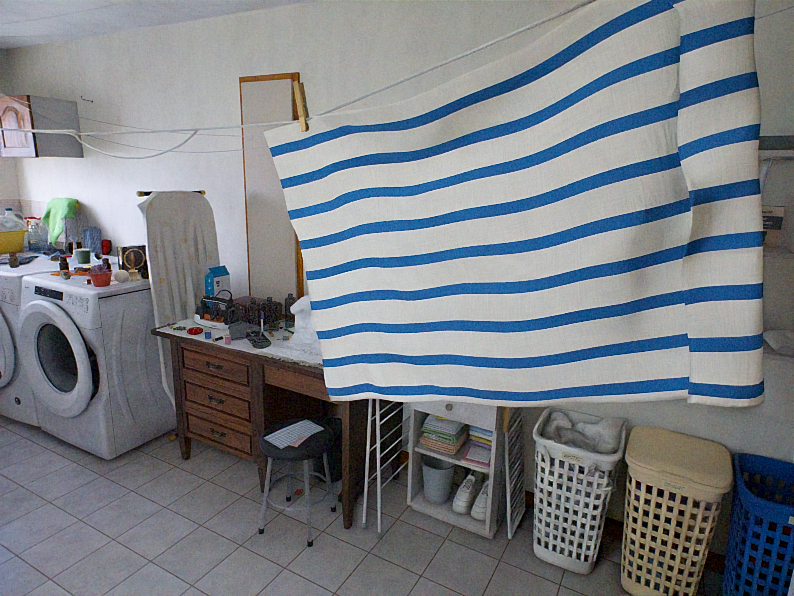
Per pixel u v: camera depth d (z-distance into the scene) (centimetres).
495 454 213.4
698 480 176.3
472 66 223.5
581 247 58.0
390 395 77.9
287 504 248.3
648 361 59.7
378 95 248.6
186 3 268.2
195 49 301.3
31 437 303.7
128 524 232.1
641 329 59.1
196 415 271.0
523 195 60.6
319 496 255.0
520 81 58.7
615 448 206.9
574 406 230.9
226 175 309.2
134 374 283.8
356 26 247.2
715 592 204.3
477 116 62.9
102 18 302.1
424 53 233.1
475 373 68.8
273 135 78.1
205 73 301.2
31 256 337.1
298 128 77.4
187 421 275.0
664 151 52.8
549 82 57.9
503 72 58.2
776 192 180.4
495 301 65.0
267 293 307.0
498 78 58.7
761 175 181.1
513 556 218.9
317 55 261.2
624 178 54.5
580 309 59.8
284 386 234.6
